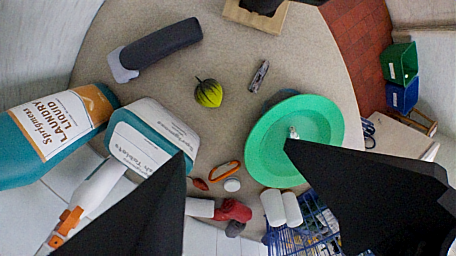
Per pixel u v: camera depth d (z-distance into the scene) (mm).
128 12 149
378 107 1189
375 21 741
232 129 260
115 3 137
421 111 857
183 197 51
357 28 807
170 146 178
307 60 200
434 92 598
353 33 835
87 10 120
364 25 782
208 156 289
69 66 168
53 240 65
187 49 190
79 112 134
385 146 891
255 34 182
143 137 166
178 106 234
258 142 244
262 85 222
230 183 304
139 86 212
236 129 260
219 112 243
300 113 242
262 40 187
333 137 246
